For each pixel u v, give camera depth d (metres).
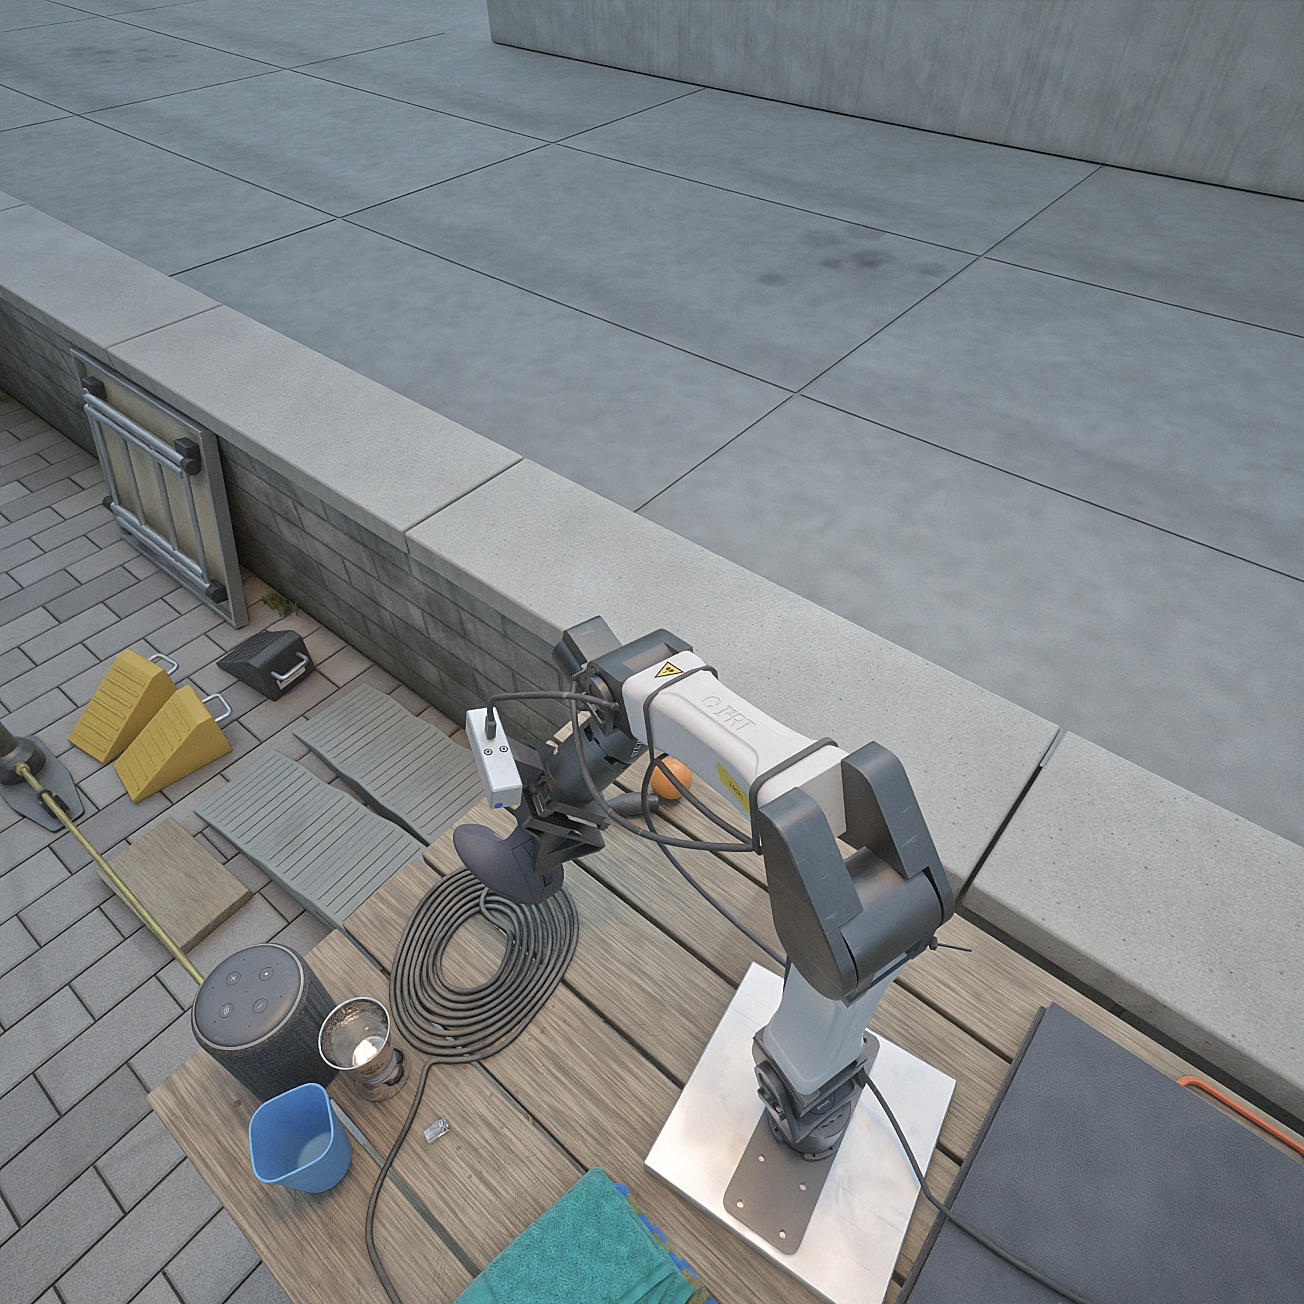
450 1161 0.770
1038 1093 0.787
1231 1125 0.769
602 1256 0.694
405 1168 0.767
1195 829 1.007
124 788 1.729
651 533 1.404
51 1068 1.361
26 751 1.721
